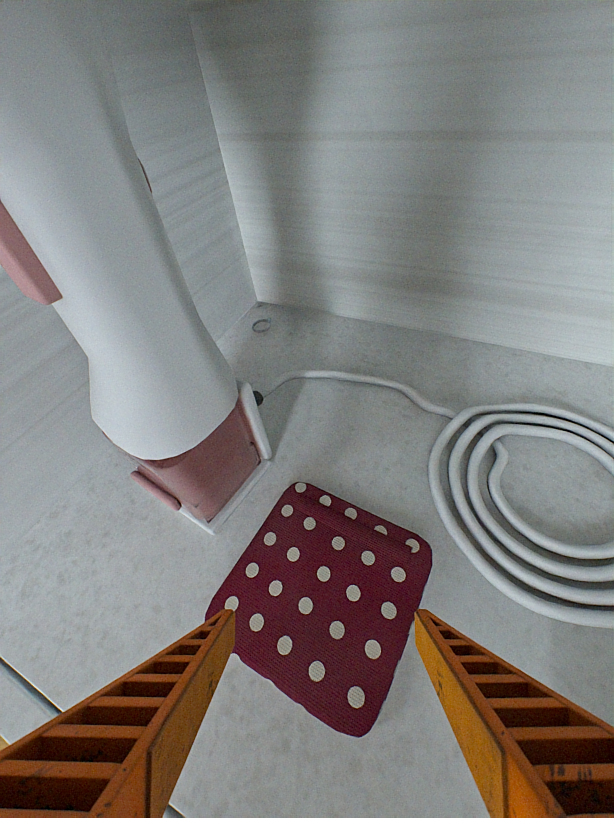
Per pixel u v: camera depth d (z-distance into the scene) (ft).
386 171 0.811
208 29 0.756
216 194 0.970
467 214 0.803
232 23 0.731
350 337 1.088
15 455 0.678
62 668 0.565
